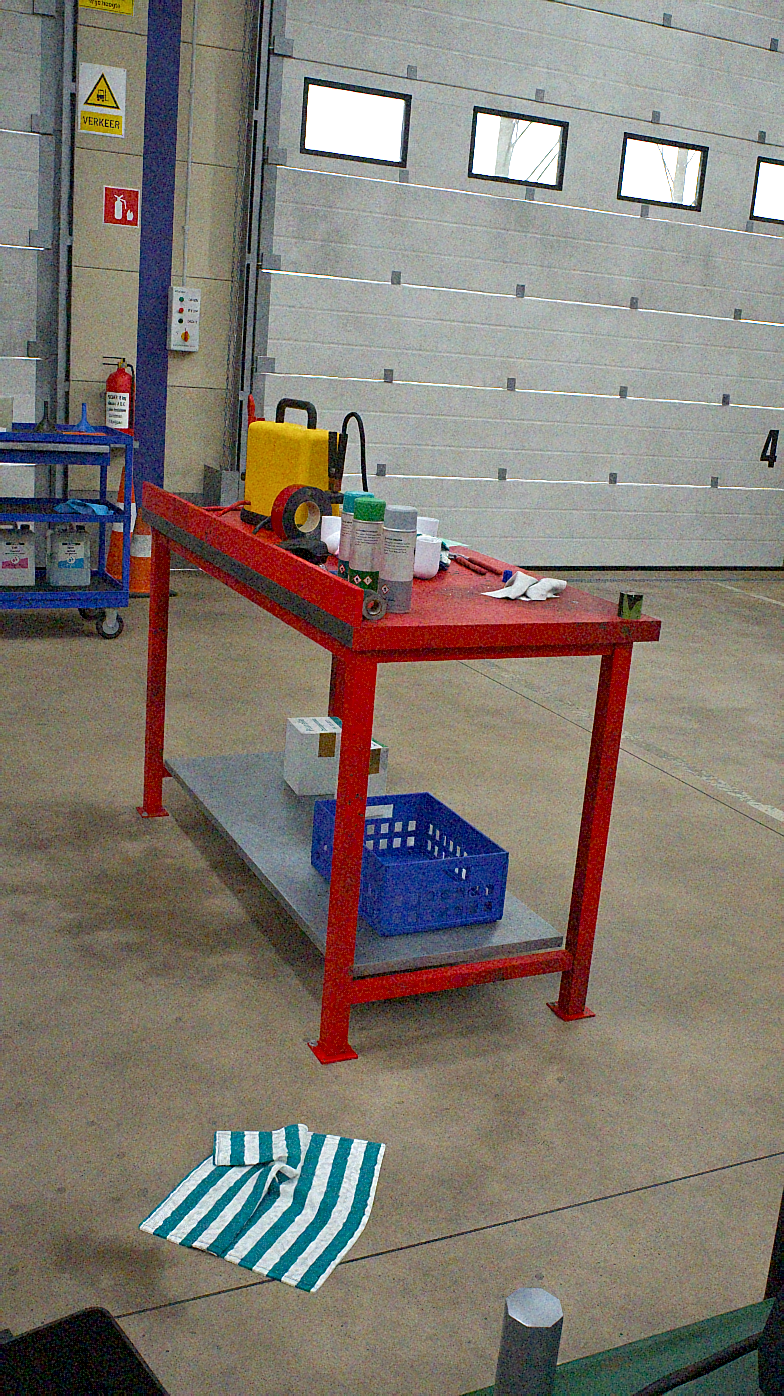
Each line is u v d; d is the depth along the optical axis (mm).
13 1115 2360
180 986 2874
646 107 8058
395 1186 2253
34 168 6681
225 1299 1954
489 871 2860
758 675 6234
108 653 5646
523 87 7683
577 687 5729
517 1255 2104
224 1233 2080
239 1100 2468
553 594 2838
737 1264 2122
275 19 6980
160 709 3773
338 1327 1917
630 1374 810
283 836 3306
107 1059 2566
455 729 4958
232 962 3003
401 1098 2519
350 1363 1851
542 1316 686
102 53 6722
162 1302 1937
